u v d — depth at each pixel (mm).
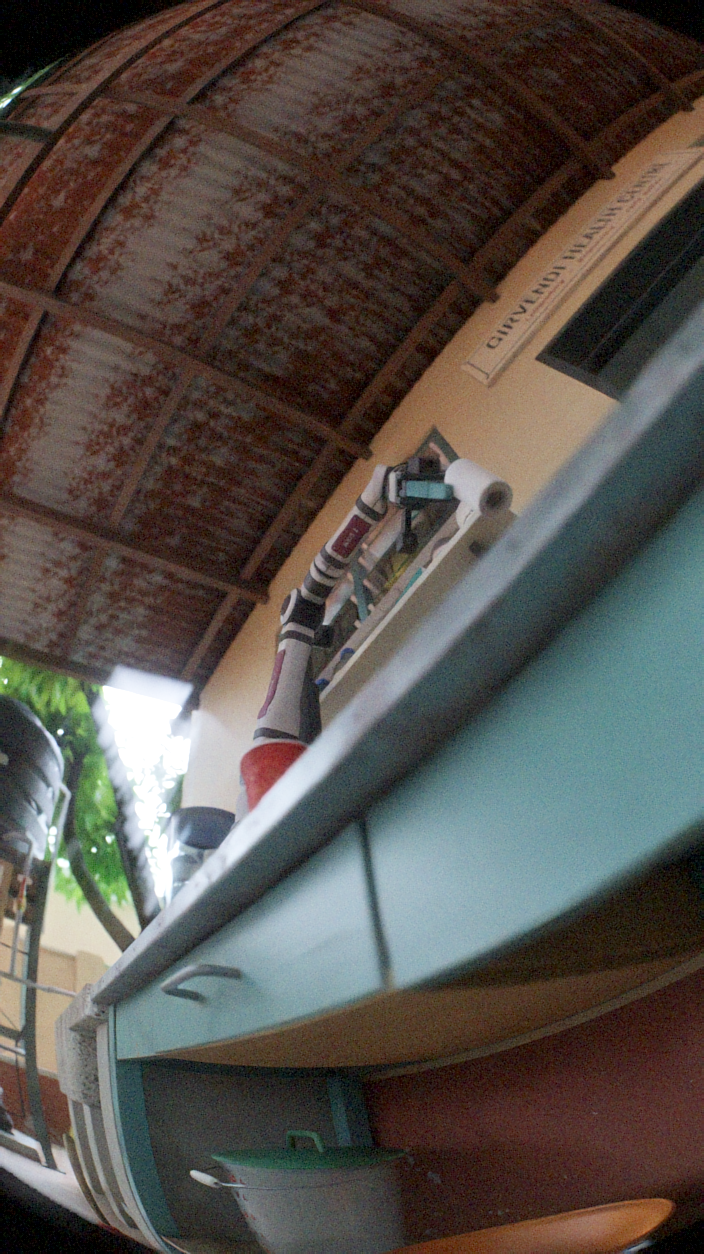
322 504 2434
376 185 1468
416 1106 654
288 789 297
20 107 494
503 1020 380
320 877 298
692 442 182
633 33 667
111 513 2098
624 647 197
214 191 1308
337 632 2885
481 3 669
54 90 510
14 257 1155
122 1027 551
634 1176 304
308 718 979
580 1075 494
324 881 293
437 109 1235
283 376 1943
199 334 1706
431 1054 544
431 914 220
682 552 189
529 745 219
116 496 2060
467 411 1603
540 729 217
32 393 1597
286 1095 721
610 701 193
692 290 1894
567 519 198
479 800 229
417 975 207
